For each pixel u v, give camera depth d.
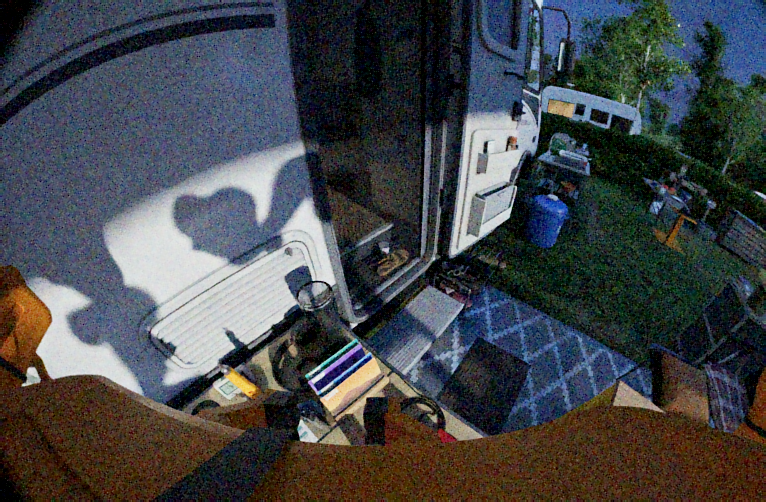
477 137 0.869
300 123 0.441
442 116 0.808
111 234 0.223
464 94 0.728
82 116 0.112
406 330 1.140
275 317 0.602
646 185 3.407
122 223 0.236
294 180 0.500
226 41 0.239
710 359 0.491
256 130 0.377
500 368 1.165
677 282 1.549
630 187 3.776
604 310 1.422
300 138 0.461
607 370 1.047
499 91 0.839
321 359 0.478
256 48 0.286
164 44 0.164
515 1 0.607
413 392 0.480
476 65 0.677
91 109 0.121
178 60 0.198
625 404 0.349
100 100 0.127
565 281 1.695
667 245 2.137
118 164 0.198
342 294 0.805
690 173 2.507
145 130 0.214
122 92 0.152
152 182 0.261
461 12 0.592
